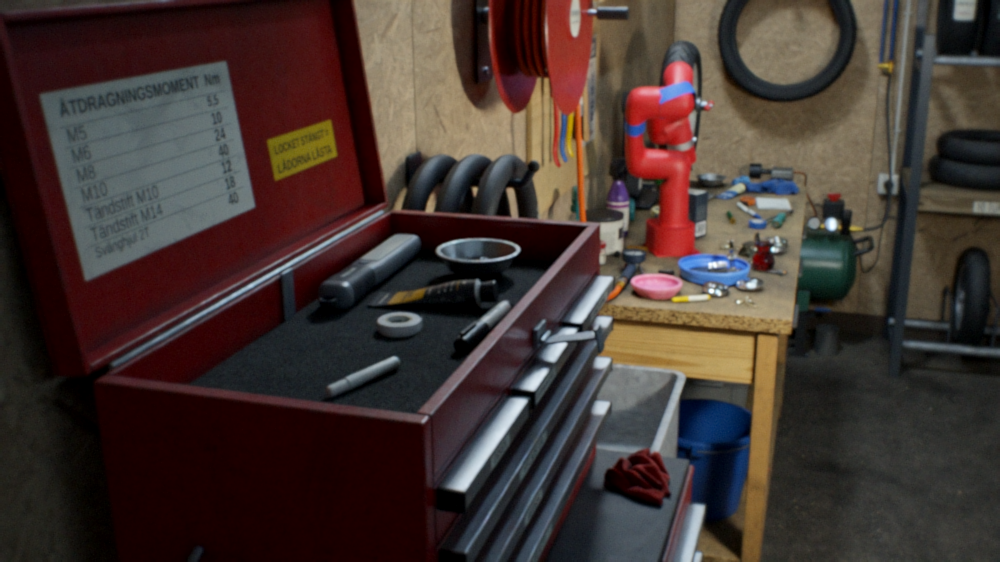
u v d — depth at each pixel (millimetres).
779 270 2667
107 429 893
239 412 846
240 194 1173
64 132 910
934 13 4271
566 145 2749
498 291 1235
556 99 1931
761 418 2446
